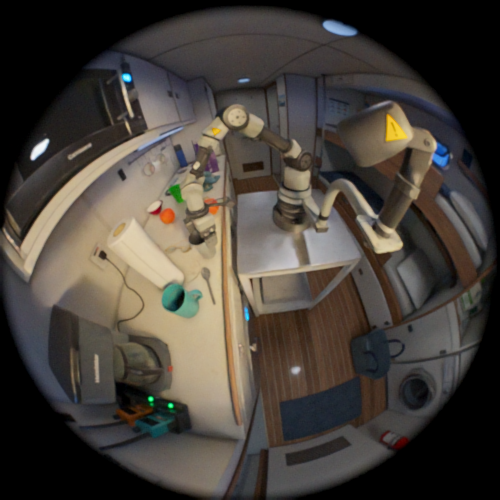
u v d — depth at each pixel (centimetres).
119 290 46.8
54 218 6.1
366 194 115.2
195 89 63.4
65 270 20.6
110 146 15.7
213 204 39.2
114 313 40.4
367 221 14.5
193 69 35.9
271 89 127.0
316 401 66.8
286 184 45.8
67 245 22.2
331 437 32.4
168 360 30.0
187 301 34.4
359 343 76.5
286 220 55.0
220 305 41.3
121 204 52.3
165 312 41.3
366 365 59.7
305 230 56.8
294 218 54.2
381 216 12.0
